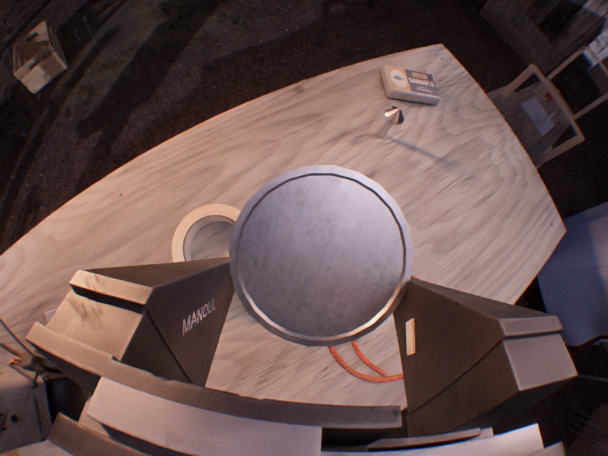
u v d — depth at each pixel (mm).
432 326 89
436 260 372
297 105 406
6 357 259
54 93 1269
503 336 51
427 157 411
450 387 68
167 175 360
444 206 394
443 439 52
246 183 369
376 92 431
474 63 1690
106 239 330
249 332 325
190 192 358
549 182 1509
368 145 403
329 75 429
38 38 1188
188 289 78
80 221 330
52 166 1163
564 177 1553
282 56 1459
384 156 401
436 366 80
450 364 72
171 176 360
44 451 229
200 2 1544
